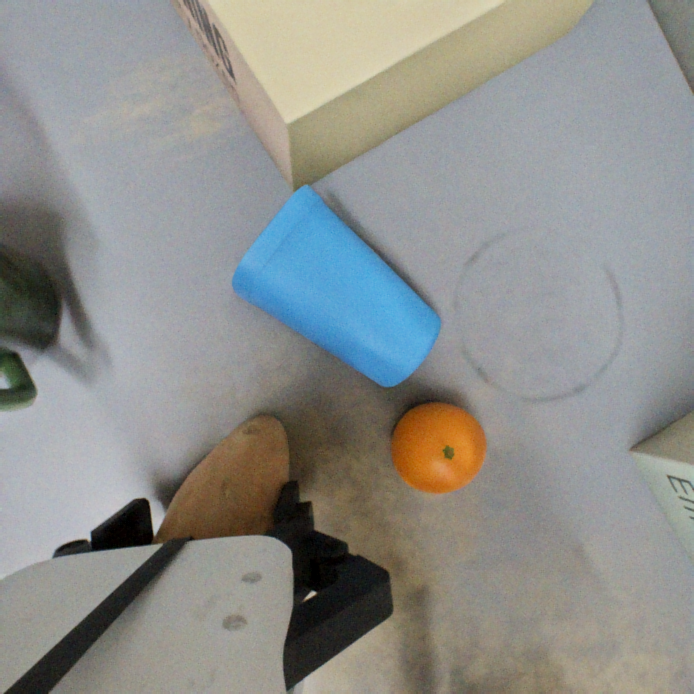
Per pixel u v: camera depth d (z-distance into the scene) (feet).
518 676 0.784
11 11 0.789
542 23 0.754
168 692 0.245
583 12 0.813
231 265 0.791
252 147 0.807
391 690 0.766
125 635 0.293
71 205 0.776
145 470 0.757
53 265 0.767
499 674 0.782
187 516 0.605
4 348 0.649
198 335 0.778
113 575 0.384
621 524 0.816
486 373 0.814
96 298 0.769
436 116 0.839
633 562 0.813
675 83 0.882
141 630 0.297
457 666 0.777
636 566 0.813
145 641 0.286
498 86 0.852
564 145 0.855
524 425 0.814
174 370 0.771
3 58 0.783
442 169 0.833
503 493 0.803
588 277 0.842
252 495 0.622
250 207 0.800
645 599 0.811
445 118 0.840
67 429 0.752
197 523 0.598
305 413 0.784
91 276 0.771
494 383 0.814
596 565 0.807
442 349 0.811
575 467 0.816
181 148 0.797
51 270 0.766
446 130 0.838
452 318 0.816
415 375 0.804
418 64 0.637
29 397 0.619
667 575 0.817
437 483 0.644
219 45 0.662
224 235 0.793
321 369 0.791
